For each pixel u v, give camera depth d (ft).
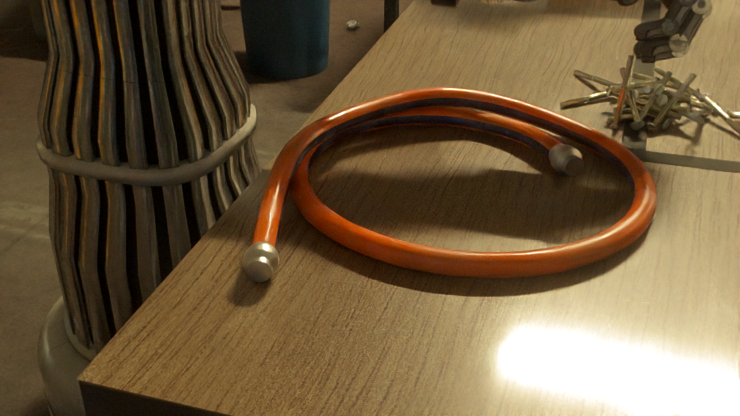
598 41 3.272
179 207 4.080
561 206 2.215
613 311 1.838
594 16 3.527
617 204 2.224
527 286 1.915
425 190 2.287
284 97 9.541
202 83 4.026
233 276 1.949
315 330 1.783
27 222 7.279
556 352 1.723
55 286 6.490
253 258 1.893
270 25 9.648
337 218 2.052
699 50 3.188
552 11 3.583
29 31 11.424
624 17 3.516
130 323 1.803
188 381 1.651
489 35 3.331
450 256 1.918
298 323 1.803
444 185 2.311
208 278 1.943
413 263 1.936
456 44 3.245
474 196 2.260
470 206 2.216
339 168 2.394
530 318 1.817
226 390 1.629
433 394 1.620
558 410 1.583
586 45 3.235
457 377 1.660
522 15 3.539
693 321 1.808
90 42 3.842
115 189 4.050
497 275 1.915
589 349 1.731
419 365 1.690
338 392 1.624
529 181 2.329
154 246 4.114
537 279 1.938
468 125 2.577
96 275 4.214
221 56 4.193
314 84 9.860
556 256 1.923
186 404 1.597
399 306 1.853
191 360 1.703
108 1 3.786
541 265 1.914
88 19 3.799
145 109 3.934
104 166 3.983
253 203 2.229
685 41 2.397
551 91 2.859
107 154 3.961
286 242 2.070
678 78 2.955
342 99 2.803
